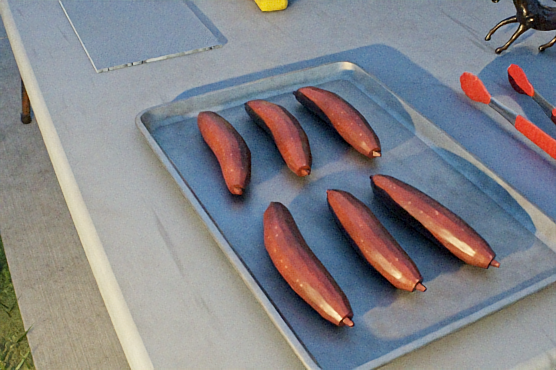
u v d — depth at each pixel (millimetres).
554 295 574
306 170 671
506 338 537
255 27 946
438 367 515
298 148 679
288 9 993
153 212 643
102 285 584
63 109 776
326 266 593
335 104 734
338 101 737
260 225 631
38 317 1502
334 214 620
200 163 701
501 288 577
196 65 860
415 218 610
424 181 688
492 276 588
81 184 673
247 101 793
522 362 519
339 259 600
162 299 561
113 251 602
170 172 662
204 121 714
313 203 657
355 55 890
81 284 1584
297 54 888
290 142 685
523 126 743
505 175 701
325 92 753
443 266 596
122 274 581
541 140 724
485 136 755
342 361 516
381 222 639
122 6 983
